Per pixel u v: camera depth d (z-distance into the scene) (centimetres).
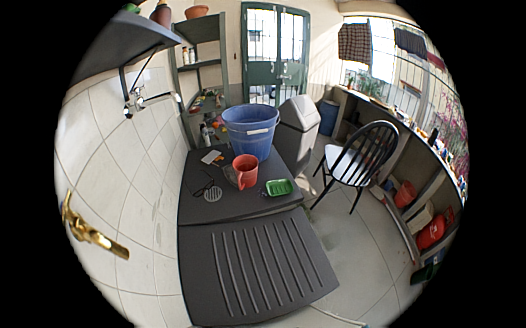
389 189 108.3
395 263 47.9
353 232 89.7
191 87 105.9
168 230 36.5
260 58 456.9
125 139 22.7
